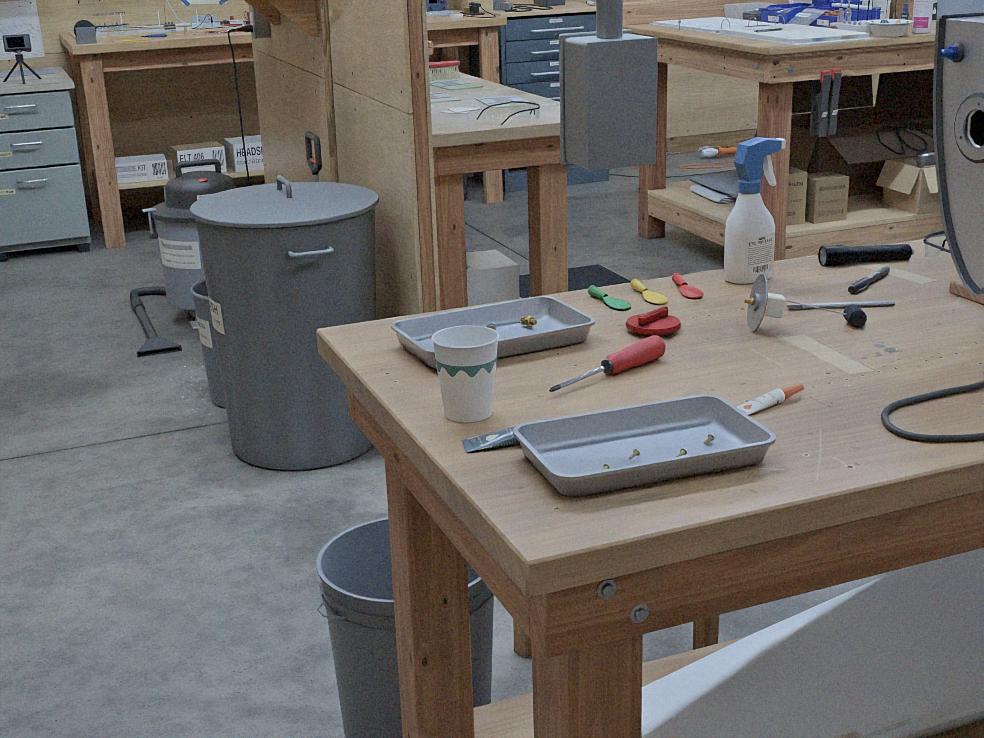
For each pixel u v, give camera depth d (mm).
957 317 1757
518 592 1265
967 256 1691
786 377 1560
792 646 1999
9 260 5632
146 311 4845
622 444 1379
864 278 1900
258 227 3151
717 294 1893
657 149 5509
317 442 3399
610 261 5307
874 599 2051
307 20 3827
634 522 1211
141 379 4139
